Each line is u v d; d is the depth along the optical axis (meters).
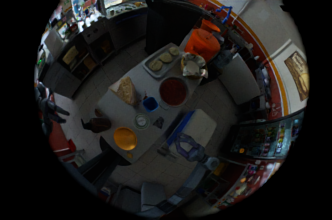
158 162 0.861
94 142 0.654
